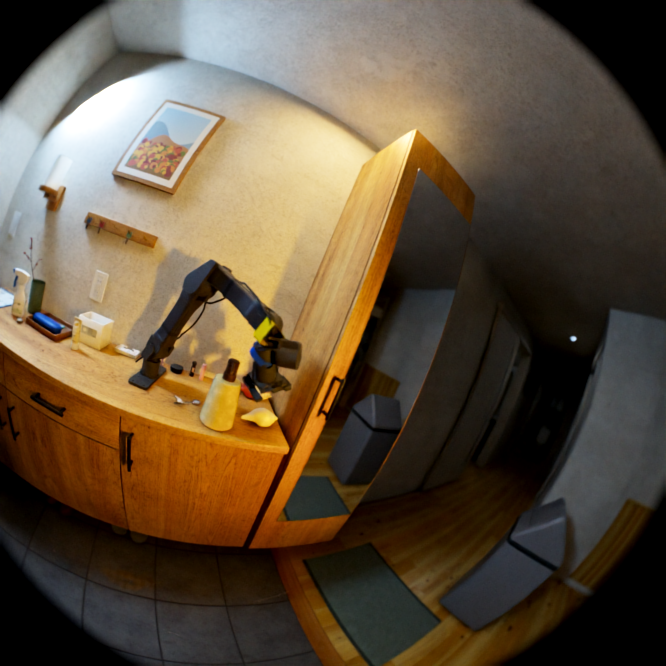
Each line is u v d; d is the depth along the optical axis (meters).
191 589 0.387
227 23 0.292
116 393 0.438
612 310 0.779
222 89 0.614
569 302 1.217
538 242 0.960
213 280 0.554
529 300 1.683
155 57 0.379
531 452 3.728
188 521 0.521
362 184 0.870
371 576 0.716
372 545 0.977
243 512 0.601
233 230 0.802
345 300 0.667
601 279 0.712
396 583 0.661
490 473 2.390
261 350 0.521
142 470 0.445
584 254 0.709
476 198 0.992
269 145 0.777
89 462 0.365
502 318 1.746
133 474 0.433
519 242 1.092
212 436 0.509
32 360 0.271
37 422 0.273
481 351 1.717
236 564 0.626
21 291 0.316
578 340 1.612
